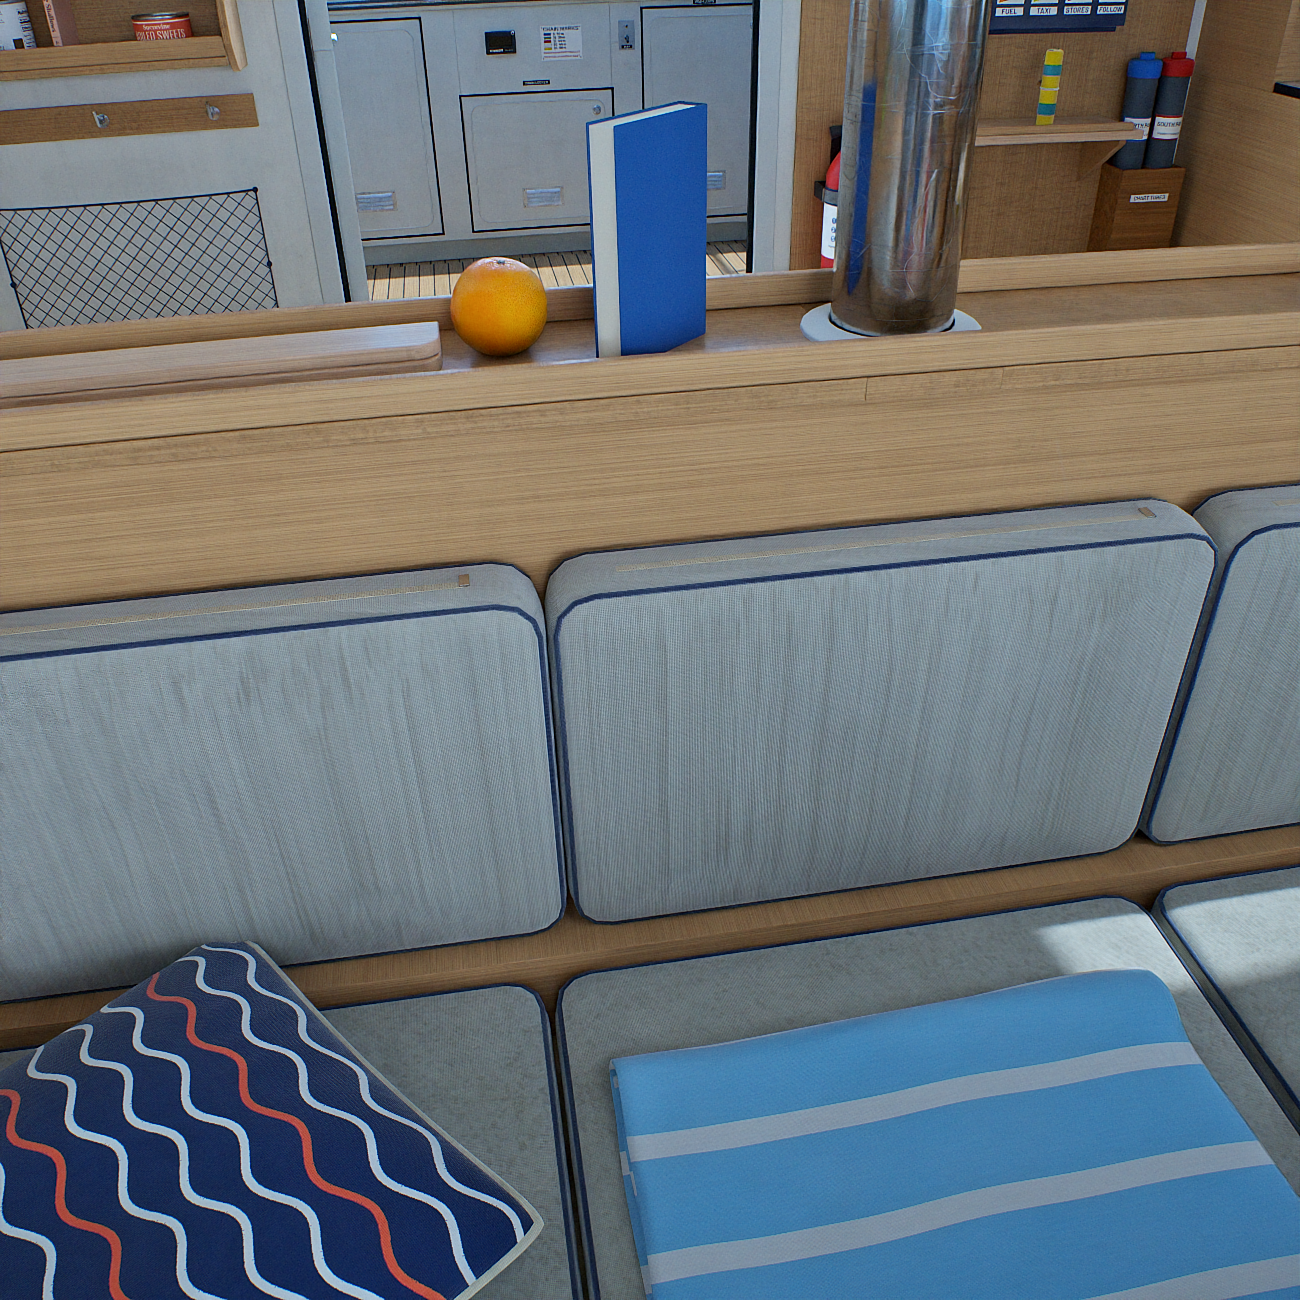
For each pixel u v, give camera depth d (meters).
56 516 0.817
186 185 2.251
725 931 1.024
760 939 1.036
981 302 0.991
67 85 2.118
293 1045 0.824
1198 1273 0.746
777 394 0.842
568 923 1.037
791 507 0.912
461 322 0.869
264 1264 0.682
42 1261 0.674
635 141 0.789
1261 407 0.930
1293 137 2.162
